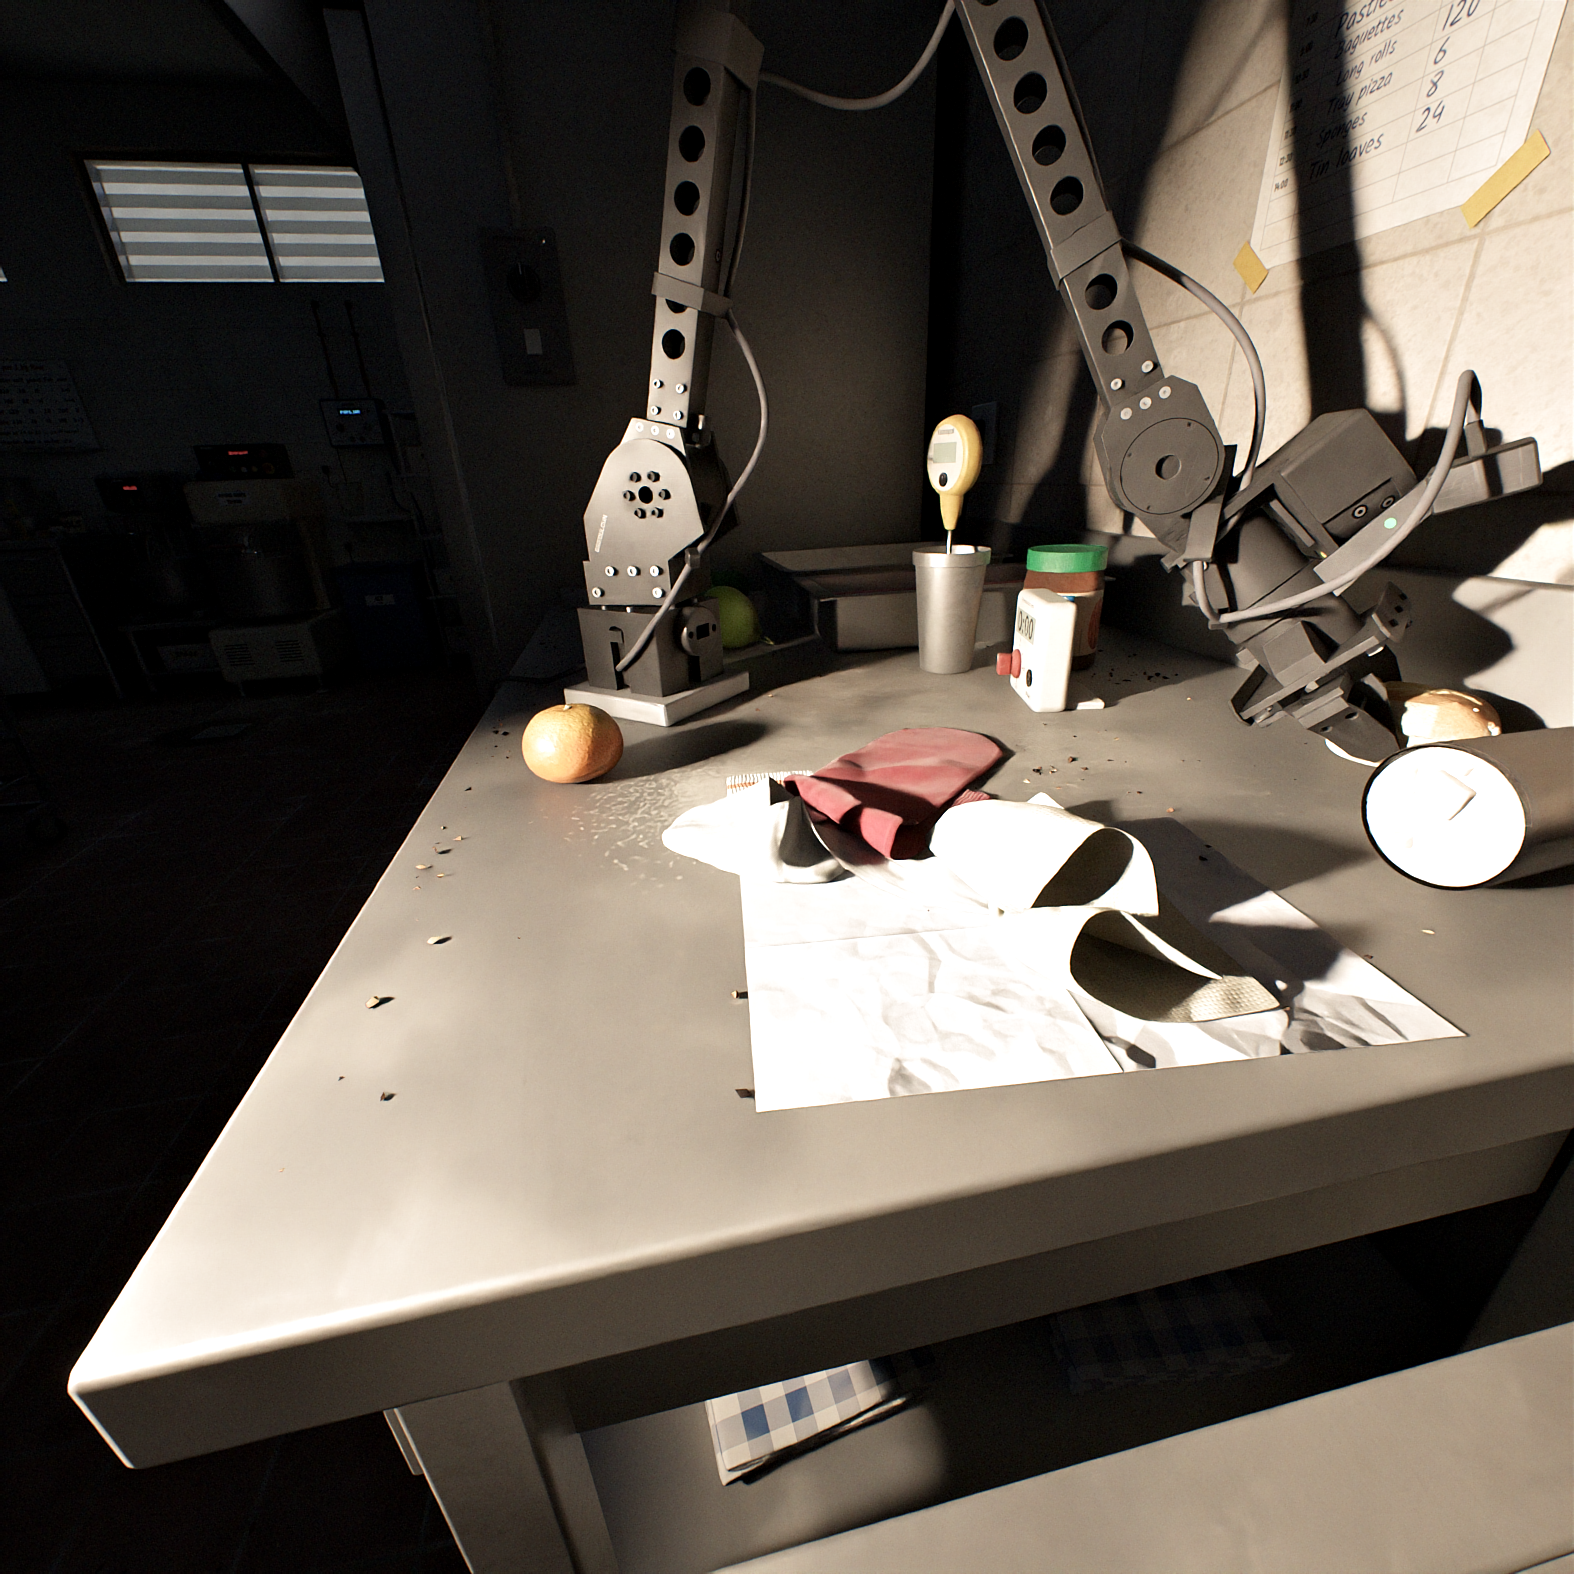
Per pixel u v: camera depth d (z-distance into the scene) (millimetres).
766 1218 192
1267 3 581
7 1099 1434
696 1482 455
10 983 1780
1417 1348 506
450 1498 258
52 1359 997
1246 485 440
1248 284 624
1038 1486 140
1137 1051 239
